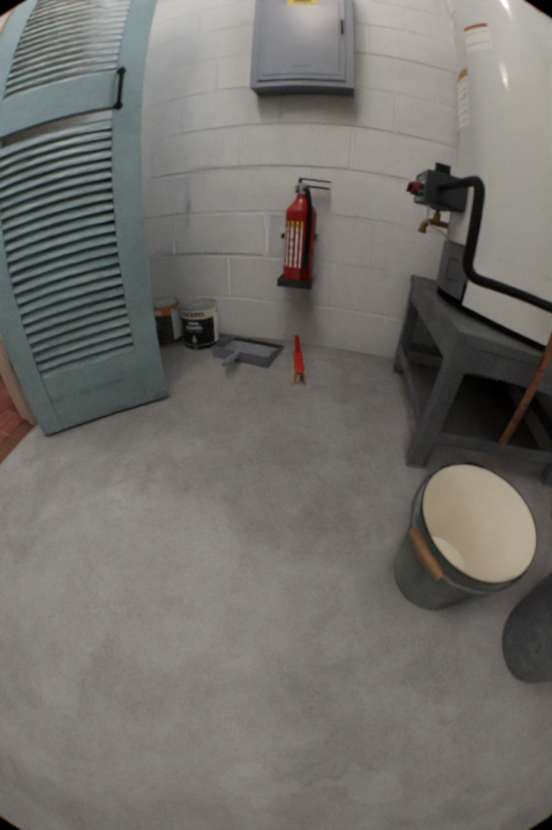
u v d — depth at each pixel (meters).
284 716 0.320
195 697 0.338
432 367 1.227
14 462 0.701
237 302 1.270
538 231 0.373
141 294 0.735
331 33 0.370
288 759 0.252
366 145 0.742
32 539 0.525
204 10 0.323
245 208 1.000
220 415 0.916
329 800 0.174
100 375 0.800
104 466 0.730
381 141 0.716
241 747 0.269
